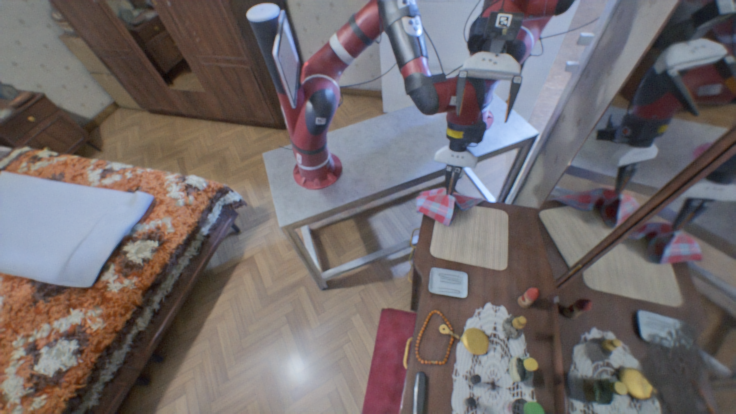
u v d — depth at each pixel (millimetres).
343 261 1766
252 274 1769
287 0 2210
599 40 948
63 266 1289
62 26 2302
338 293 1656
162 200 1491
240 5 1799
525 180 1509
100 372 1177
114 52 2262
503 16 604
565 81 2563
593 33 970
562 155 1082
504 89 2121
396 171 1208
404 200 1985
